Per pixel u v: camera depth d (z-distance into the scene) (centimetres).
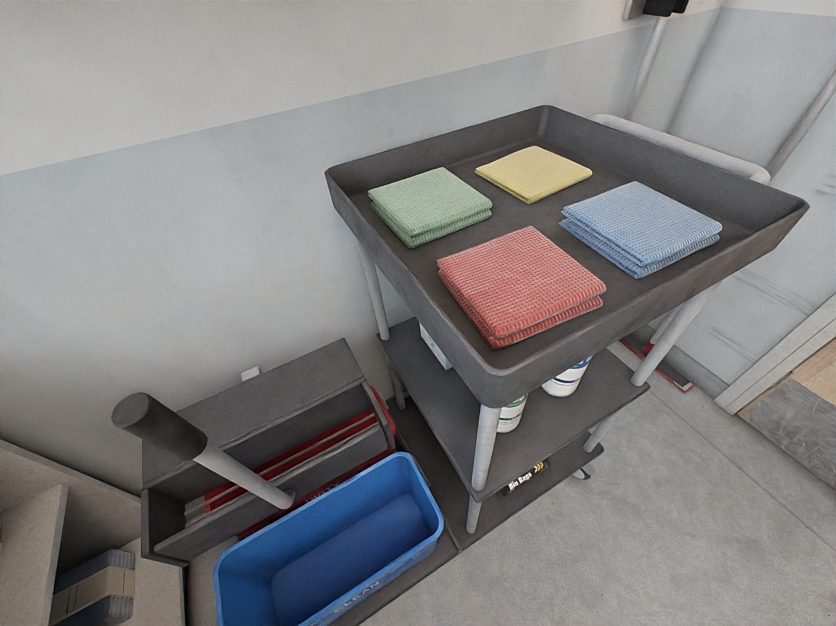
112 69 44.9
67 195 50.4
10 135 44.2
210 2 45.3
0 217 48.5
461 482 103.3
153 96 48.2
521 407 65.8
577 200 60.1
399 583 88.3
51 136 46.0
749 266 105.6
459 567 103.2
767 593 95.5
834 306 91.7
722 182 52.0
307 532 84.7
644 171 61.3
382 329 87.7
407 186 60.3
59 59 42.3
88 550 95.7
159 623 89.8
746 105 91.8
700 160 59.3
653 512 109.6
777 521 106.2
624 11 75.8
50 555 68.0
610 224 49.5
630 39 81.2
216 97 51.5
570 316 41.6
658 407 132.3
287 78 54.2
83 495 82.4
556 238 53.5
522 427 73.2
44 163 47.2
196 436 36.8
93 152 48.9
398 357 87.0
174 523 66.1
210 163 56.3
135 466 89.9
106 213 53.9
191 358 77.6
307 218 70.1
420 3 56.6
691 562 100.8
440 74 65.1
